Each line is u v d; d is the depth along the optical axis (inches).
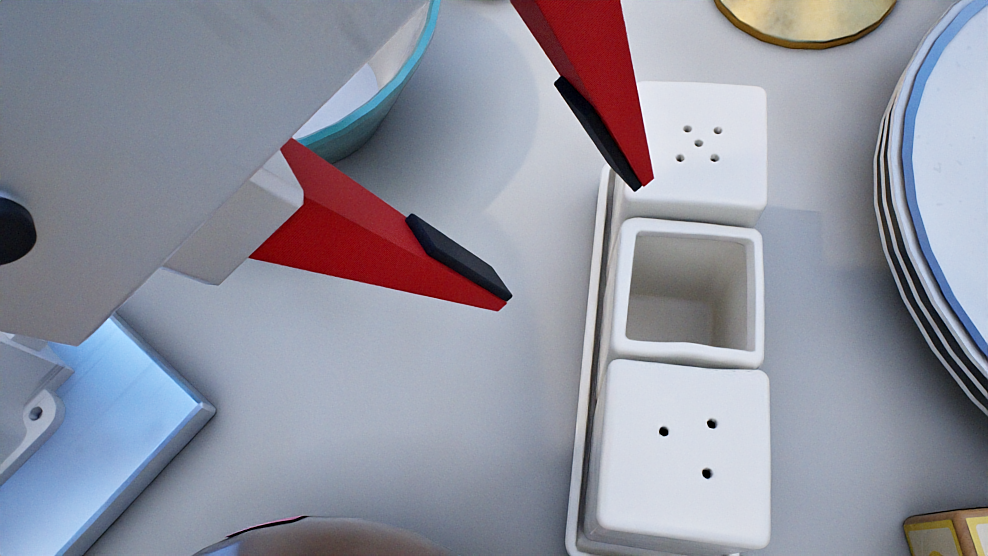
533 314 10.33
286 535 6.54
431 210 11.19
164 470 9.97
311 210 3.41
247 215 3.07
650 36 12.11
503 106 11.84
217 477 9.85
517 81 12.02
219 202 2.41
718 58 11.79
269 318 10.73
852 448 9.16
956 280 8.73
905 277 9.29
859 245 10.25
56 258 2.24
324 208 3.45
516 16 12.58
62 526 9.25
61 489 9.45
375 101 9.07
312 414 10.07
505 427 9.72
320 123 11.74
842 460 9.12
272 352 10.51
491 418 9.79
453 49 12.43
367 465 9.71
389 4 2.18
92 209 2.17
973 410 9.20
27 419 9.68
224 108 2.15
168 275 11.21
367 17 2.17
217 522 9.61
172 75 1.98
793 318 9.92
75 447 9.66
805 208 10.56
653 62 11.89
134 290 2.53
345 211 3.68
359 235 3.78
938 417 9.21
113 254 2.35
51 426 9.66
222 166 2.31
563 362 10.00
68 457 9.61
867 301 9.91
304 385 10.26
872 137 10.92
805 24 11.53
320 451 9.85
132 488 9.56
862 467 9.06
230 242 3.13
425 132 11.79
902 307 9.83
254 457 9.91
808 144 10.98
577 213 10.91
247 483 9.78
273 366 10.42
